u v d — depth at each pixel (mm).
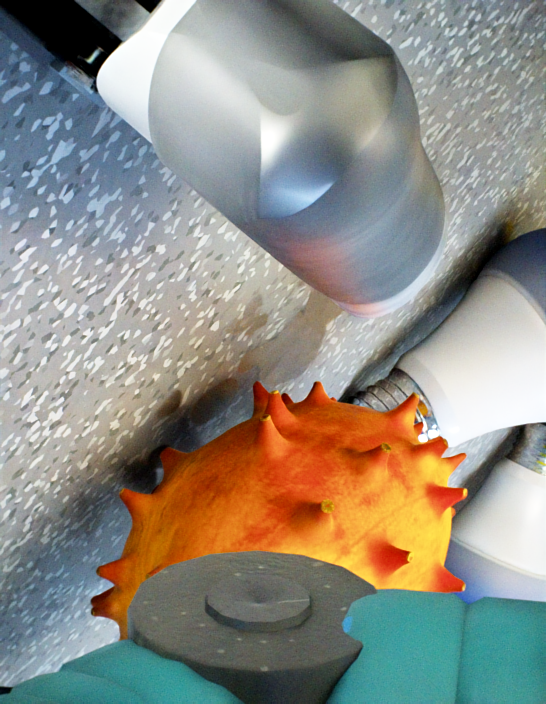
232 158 194
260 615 102
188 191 373
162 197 365
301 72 190
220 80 192
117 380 412
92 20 288
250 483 437
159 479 481
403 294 300
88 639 527
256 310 451
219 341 447
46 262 344
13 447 390
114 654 101
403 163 206
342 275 257
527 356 563
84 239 350
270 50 191
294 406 474
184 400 456
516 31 466
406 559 434
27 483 410
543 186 588
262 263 435
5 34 267
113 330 391
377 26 393
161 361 425
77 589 488
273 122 190
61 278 354
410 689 99
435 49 430
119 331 394
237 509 431
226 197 201
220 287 424
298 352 500
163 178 360
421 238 273
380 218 218
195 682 98
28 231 330
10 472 398
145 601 105
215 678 98
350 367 552
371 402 563
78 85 288
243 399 492
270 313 463
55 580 469
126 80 204
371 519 443
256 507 432
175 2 197
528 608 104
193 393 457
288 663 98
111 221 354
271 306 460
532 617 103
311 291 476
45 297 354
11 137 302
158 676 98
